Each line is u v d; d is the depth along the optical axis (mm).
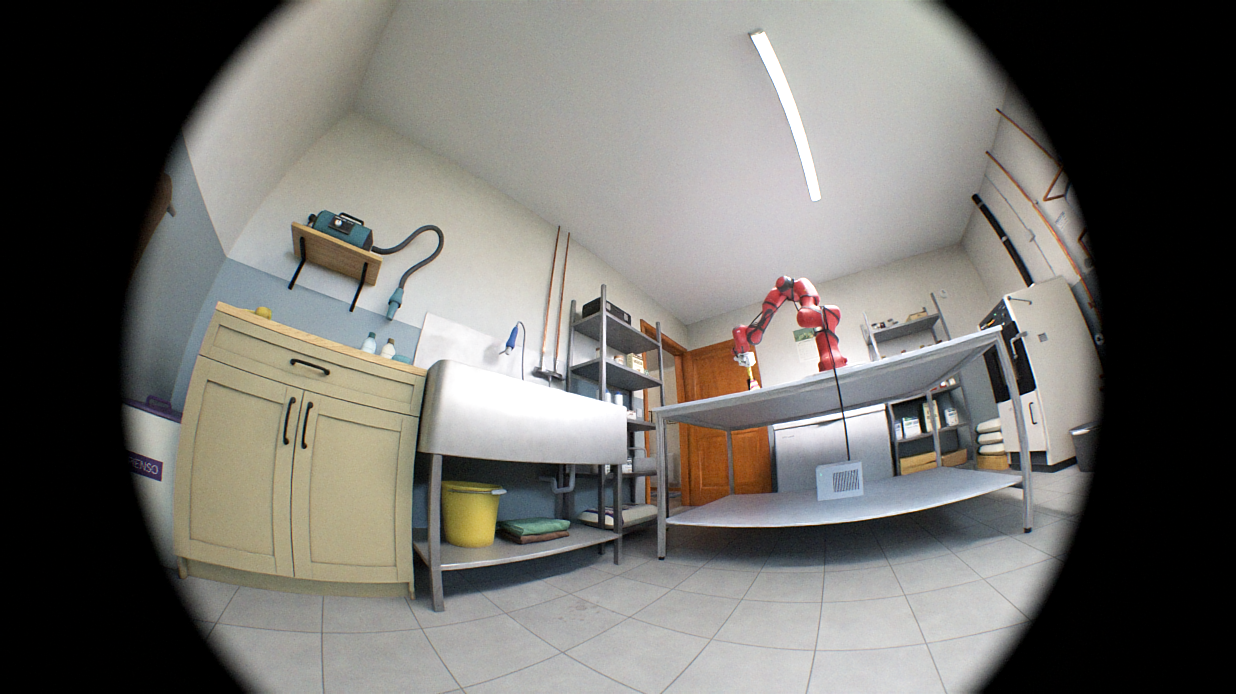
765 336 3305
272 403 459
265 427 426
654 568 1210
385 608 513
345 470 611
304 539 426
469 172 1702
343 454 620
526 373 1798
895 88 683
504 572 1069
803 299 1324
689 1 637
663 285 3227
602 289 2064
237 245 502
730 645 502
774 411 1779
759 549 1294
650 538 1809
